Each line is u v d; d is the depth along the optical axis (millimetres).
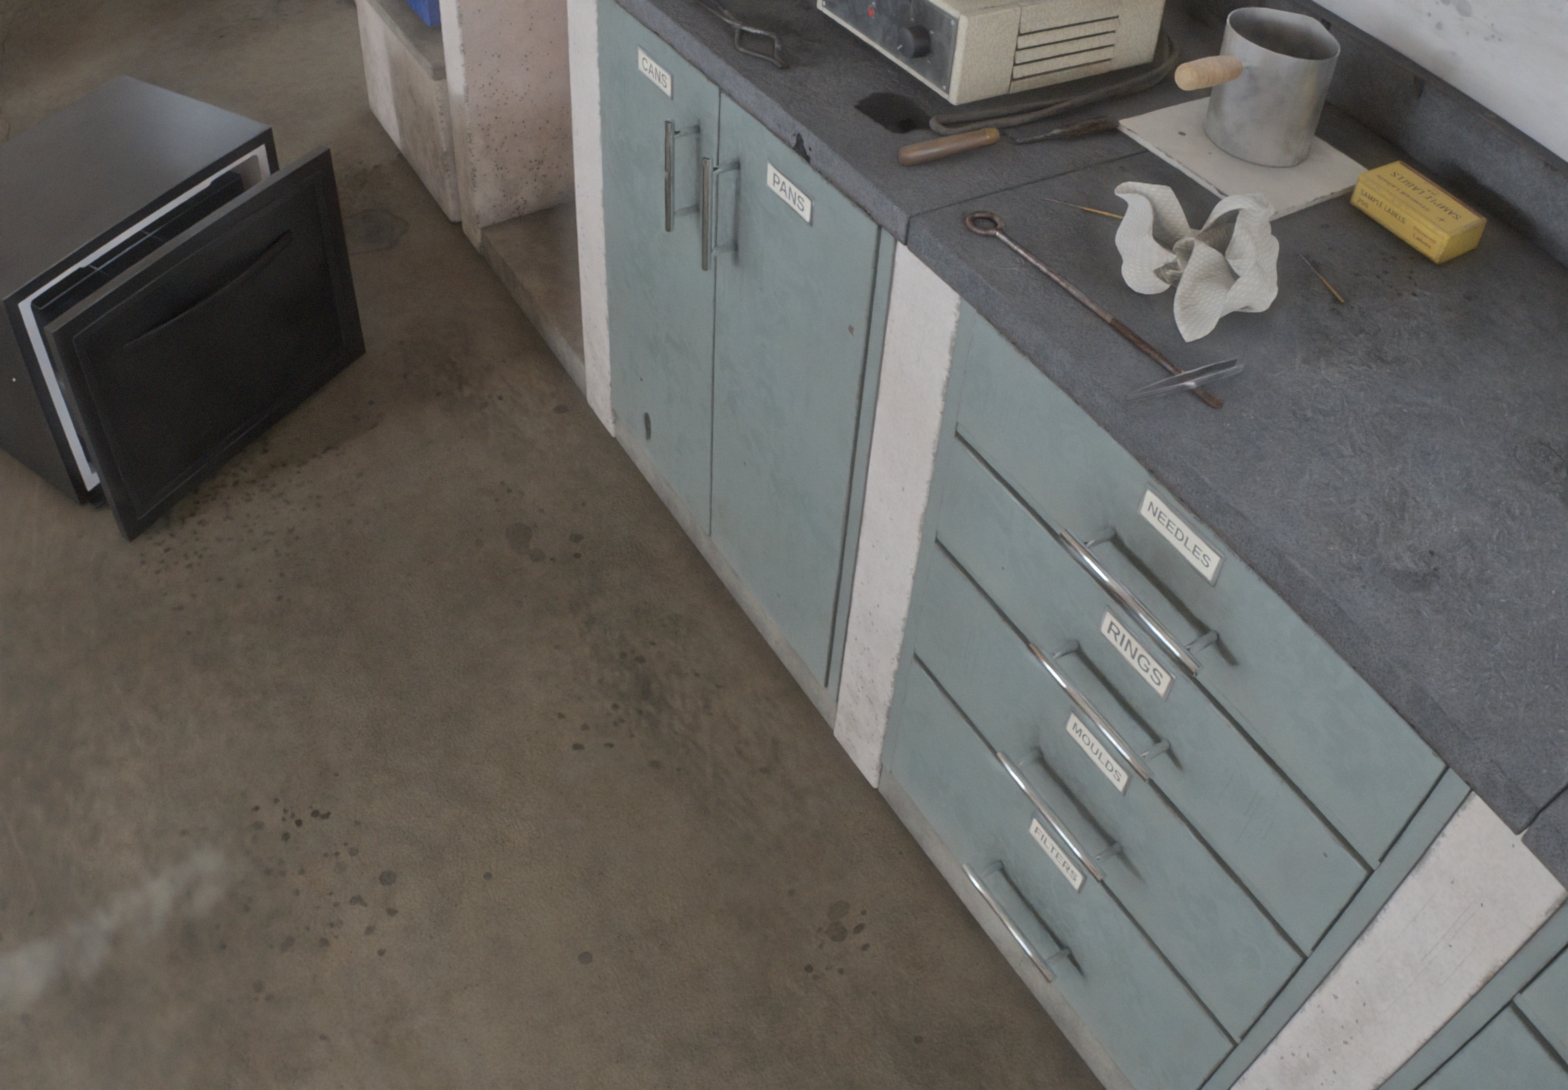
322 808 1697
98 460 1868
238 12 3397
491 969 1553
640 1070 1474
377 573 1991
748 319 1598
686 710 1844
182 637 1881
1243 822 1079
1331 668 929
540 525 2078
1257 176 1254
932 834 1658
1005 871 1498
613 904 1627
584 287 2093
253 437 2164
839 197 1316
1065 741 1292
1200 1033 1238
